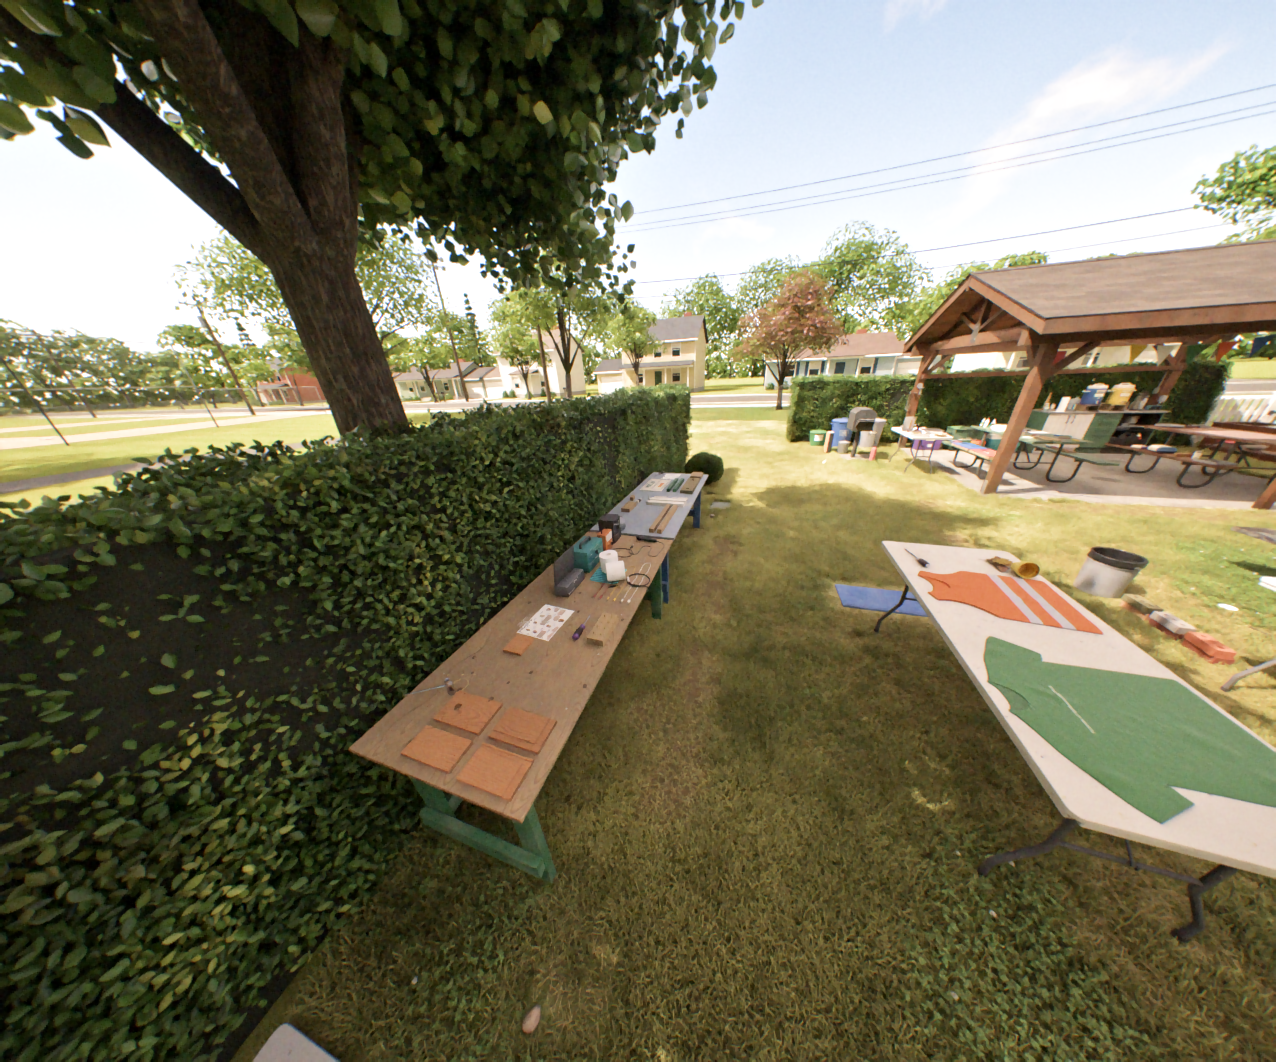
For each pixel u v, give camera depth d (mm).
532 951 1242
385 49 1473
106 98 1057
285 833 1132
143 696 831
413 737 1248
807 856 1419
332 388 1701
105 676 778
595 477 3003
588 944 1230
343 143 1416
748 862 1398
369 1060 1054
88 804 762
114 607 781
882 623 2730
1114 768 1054
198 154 1339
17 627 678
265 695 1049
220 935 984
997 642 1546
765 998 1111
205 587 910
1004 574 2045
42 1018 725
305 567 1099
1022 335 4472
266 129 1374
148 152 1278
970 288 5730
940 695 2133
